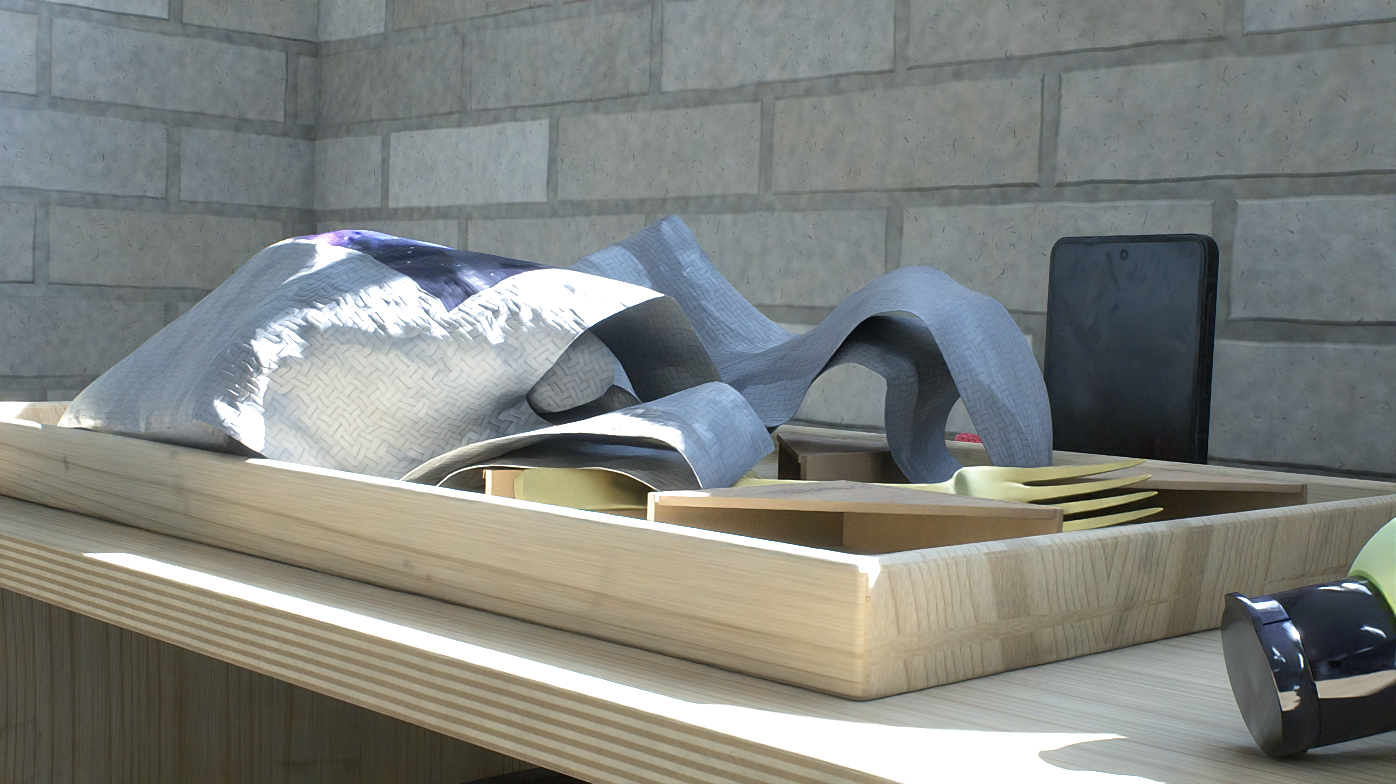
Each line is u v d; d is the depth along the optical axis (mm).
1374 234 862
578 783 800
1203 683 393
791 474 710
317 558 510
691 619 396
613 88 1269
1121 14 963
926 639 375
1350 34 870
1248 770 317
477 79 1386
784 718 345
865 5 1096
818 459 609
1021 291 1012
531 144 1338
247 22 1506
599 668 387
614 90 1268
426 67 1436
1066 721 351
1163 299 830
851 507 461
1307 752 332
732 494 468
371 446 561
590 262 690
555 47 1316
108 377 668
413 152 1450
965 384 609
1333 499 600
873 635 362
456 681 394
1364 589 321
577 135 1298
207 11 1479
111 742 843
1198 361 811
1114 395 855
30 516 616
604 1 1275
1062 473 552
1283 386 896
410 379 549
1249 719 334
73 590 536
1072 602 414
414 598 471
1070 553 412
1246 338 911
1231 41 916
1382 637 314
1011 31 1016
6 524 593
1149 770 315
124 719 847
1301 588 328
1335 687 313
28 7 1372
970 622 385
